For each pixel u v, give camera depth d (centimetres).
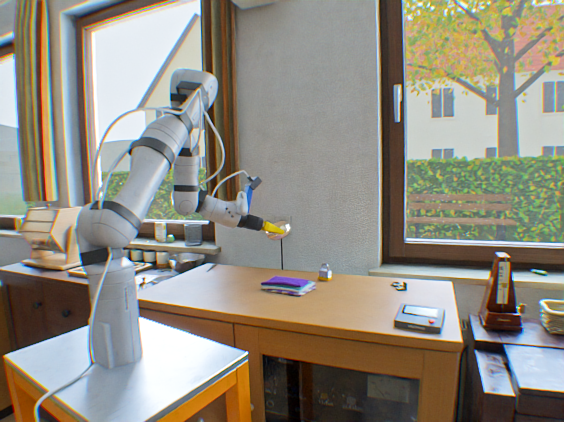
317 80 138.7
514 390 80.3
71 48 196.7
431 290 104.0
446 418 75.0
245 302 99.1
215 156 147.6
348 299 99.3
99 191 68.9
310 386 91.1
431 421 76.3
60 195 202.9
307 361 86.4
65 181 199.8
